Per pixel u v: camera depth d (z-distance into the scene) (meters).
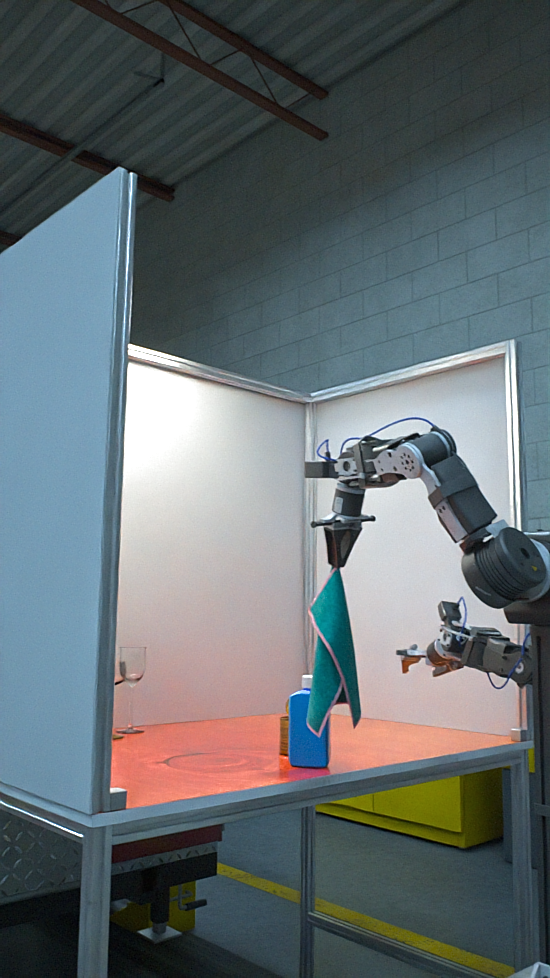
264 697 2.461
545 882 1.302
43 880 2.034
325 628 1.516
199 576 2.345
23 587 1.423
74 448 1.343
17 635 1.420
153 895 2.287
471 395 2.261
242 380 2.506
